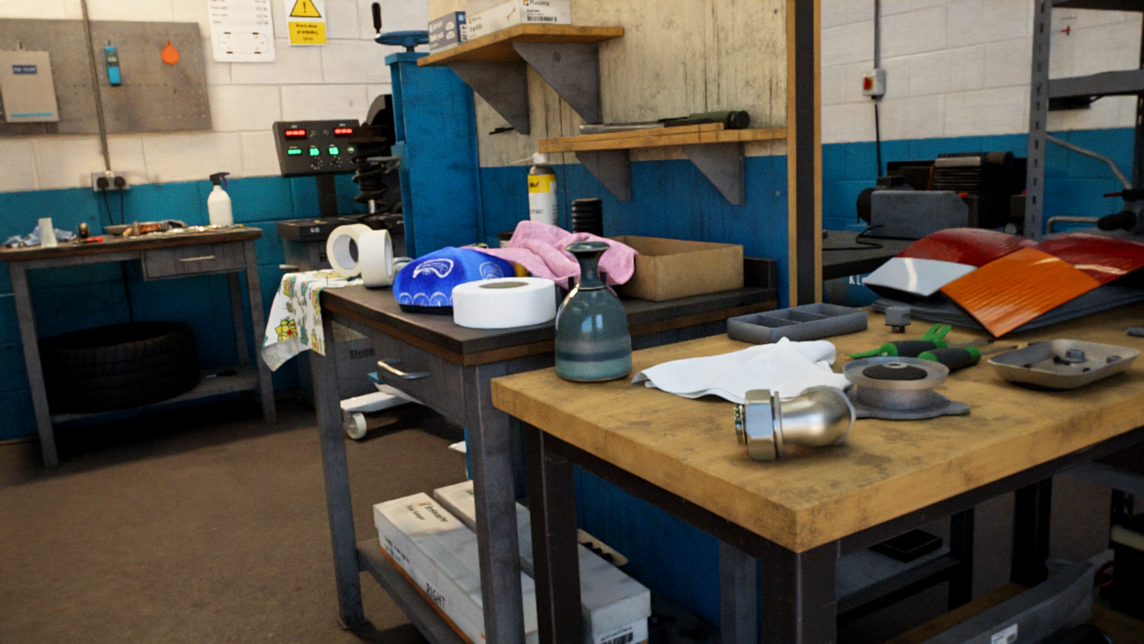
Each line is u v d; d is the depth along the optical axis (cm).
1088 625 156.9
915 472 79.7
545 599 123.7
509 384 117.8
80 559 274.6
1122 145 395.9
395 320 146.6
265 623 229.1
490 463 131.8
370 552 220.9
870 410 95.2
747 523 78.3
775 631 81.8
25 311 353.6
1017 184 427.4
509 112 222.1
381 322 153.4
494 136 242.6
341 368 405.5
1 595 253.4
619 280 146.8
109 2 405.5
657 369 113.4
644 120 182.7
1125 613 182.2
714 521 88.2
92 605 244.2
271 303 460.8
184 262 380.9
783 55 147.0
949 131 469.3
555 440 115.2
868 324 142.6
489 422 130.8
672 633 176.0
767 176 154.3
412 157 246.1
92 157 410.4
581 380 116.1
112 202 417.1
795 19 146.2
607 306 115.6
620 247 152.0
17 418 409.3
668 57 173.0
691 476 84.5
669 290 146.1
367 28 466.8
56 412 374.2
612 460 96.7
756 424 82.0
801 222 153.1
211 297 445.7
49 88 393.1
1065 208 422.1
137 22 410.5
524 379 120.0
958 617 175.8
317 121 430.0
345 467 218.2
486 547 134.9
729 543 86.6
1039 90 179.4
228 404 447.4
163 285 433.3
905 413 93.4
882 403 95.5
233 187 443.6
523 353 128.7
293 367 471.2
